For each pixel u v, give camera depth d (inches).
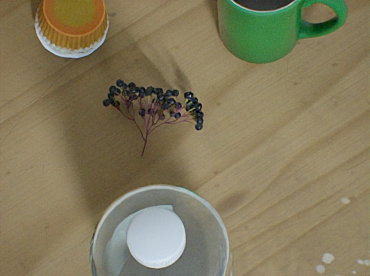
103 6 31.68
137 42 33.14
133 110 31.05
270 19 29.31
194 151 31.34
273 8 33.07
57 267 30.00
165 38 33.14
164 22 33.41
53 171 31.34
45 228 30.55
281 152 31.15
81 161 31.43
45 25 31.43
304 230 30.02
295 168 30.89
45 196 31.00
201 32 33.16
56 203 30.88
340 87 31.98
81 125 31.96
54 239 30.38
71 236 30.39
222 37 32.32
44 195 31.01
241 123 31.65
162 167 31.17
